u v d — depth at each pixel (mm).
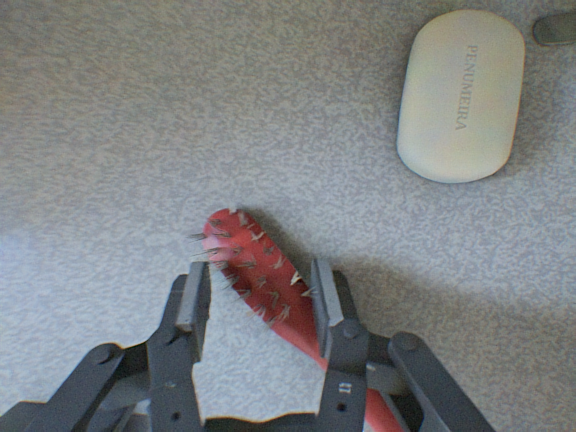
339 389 99
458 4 181
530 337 175
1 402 173
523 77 180
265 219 177
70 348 174
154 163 178
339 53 180
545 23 180
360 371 110
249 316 175
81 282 175
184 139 178
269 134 178
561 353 175
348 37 180
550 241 177
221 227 167
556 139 179
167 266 176
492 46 155
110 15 180
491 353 175
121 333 175
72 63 179
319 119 179
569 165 178
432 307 176
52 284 175
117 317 175
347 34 180
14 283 175
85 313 175
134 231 176
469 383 175
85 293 175
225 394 174
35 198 177
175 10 180
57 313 175
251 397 174
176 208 177
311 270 164
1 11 180
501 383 175
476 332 175
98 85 179
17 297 175
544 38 180
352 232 177
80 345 174
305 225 177
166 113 179
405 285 176
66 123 178
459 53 155
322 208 177
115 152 178
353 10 181
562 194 178
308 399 174
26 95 179
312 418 99
